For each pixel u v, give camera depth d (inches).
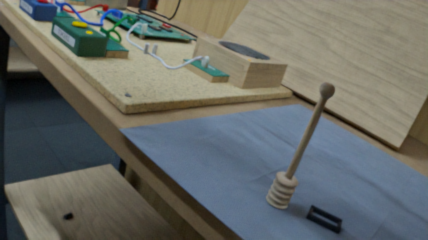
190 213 10.54
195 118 15.65
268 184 12.11
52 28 19.33
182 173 11.14
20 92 87.55
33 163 62.68
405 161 19.31
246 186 11.56
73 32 17.39
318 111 9.79
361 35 24.39
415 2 23.20
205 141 13.81
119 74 16.72
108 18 29.38
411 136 25.75
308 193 12.31
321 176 13.95
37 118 78.42
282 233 9.67
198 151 12.86
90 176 47.53
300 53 26.22
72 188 43.81
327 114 23.39
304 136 10.15
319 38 25.94
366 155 18.01
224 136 14.79
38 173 60.57
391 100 21.64
